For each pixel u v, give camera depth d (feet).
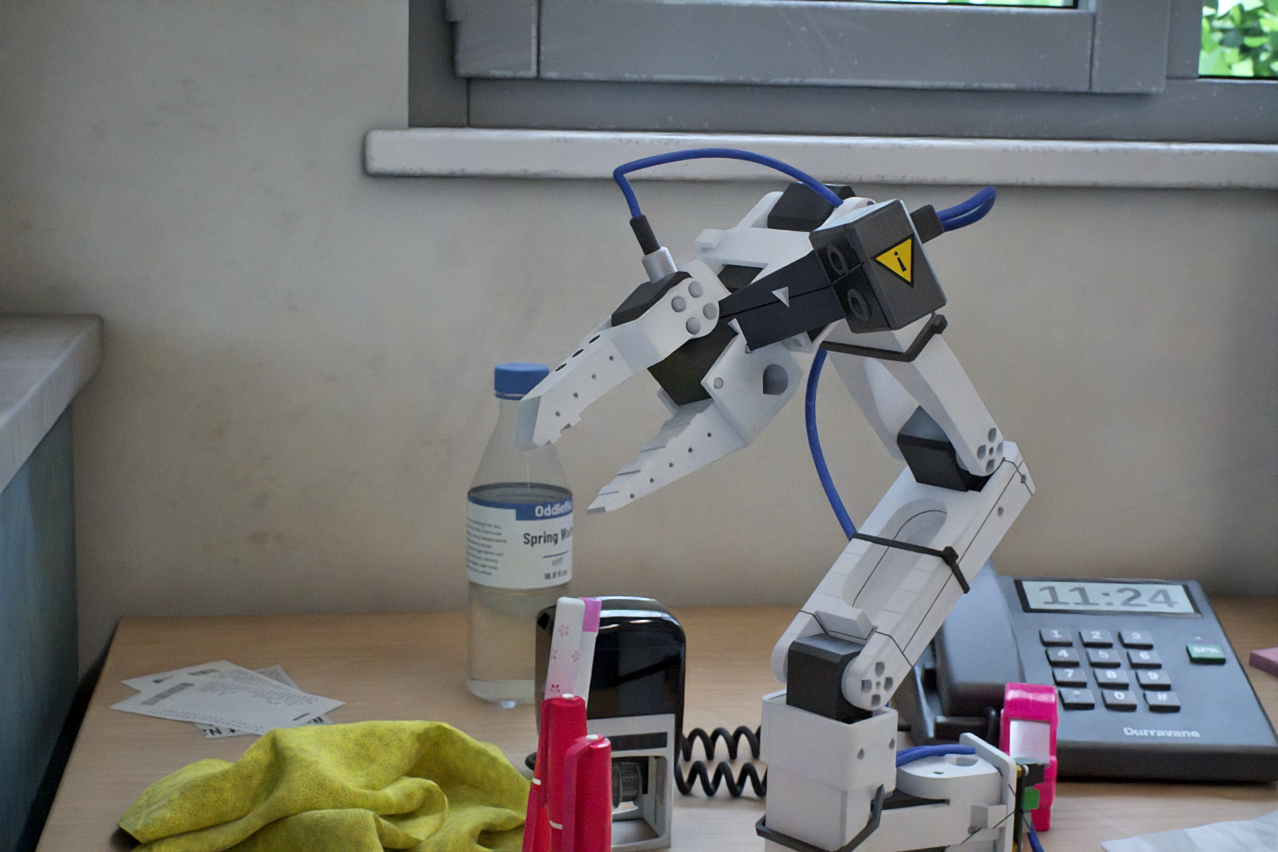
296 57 4.302
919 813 2.808
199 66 4.274
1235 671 3.720
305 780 3.047
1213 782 3.532
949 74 4.894
